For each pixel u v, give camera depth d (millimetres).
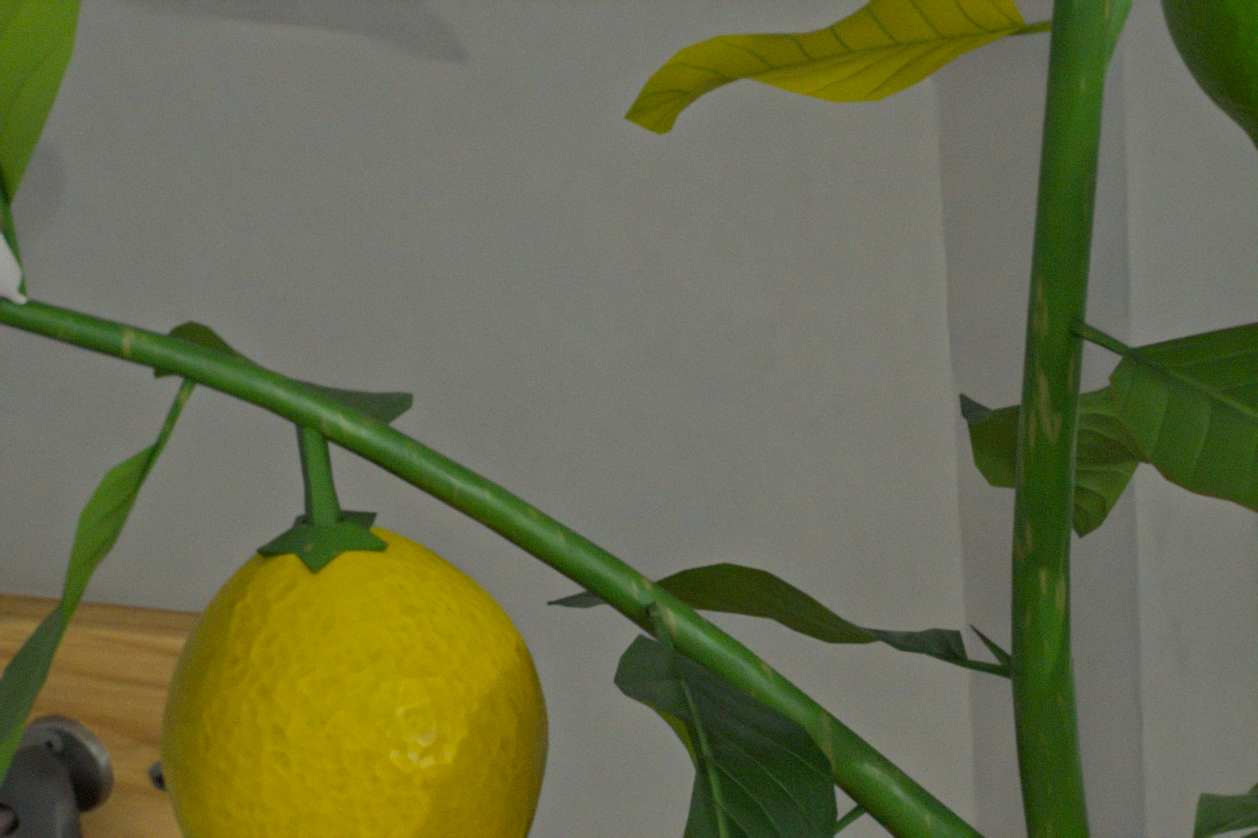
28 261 676
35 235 672
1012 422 396
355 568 322
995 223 594
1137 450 394
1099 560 617
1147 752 632
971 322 604
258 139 643
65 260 672
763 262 614
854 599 640
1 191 305
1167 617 617
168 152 651
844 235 606
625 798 682
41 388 689
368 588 321
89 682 700
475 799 323
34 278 677
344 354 658
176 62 641
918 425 618
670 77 422
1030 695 354
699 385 631
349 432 321
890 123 592
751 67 410
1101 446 397
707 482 640
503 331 642
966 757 647
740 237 614
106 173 659
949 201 595
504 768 326
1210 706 622
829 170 601
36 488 702
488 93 619
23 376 690
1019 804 647
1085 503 416
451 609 325
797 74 392
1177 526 608
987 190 591
